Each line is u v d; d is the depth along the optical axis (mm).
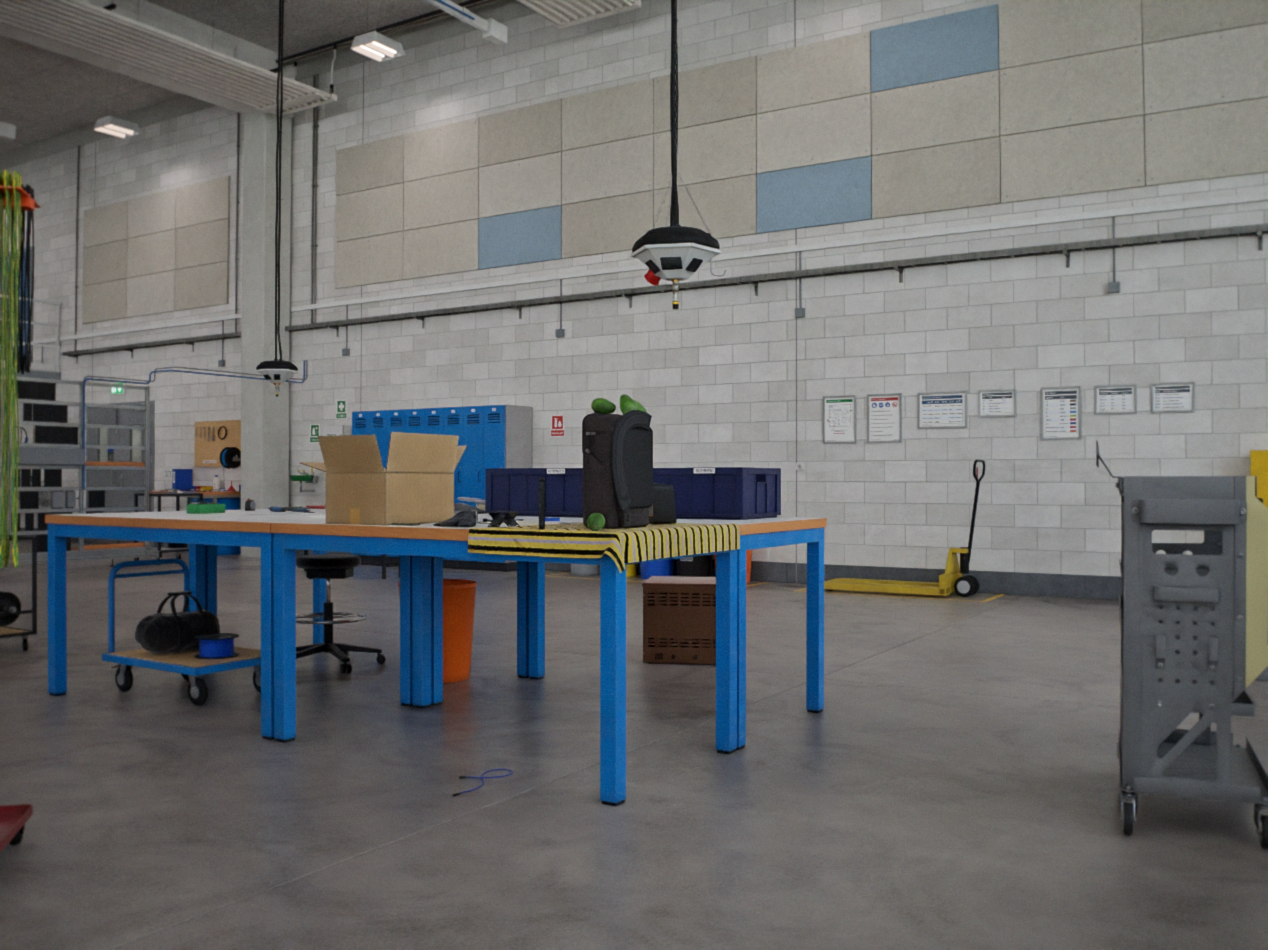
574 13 11502
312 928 2463
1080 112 9423
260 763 3910
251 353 14446
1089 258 9417
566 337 12344
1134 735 3146
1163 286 9103
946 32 10046
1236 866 2835
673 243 4125
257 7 13069
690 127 11476
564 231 12325
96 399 17166
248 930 2446
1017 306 9741
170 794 3508
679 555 3719
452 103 13265
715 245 4213
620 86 11940
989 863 2890
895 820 3268
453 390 13222
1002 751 4097
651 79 11732
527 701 5049
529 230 12586
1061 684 5439
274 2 12937
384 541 3938
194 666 4832
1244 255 8779
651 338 11755
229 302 15447
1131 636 3152
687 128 11495
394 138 13724
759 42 11095
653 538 3573
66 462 12134
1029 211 9686
